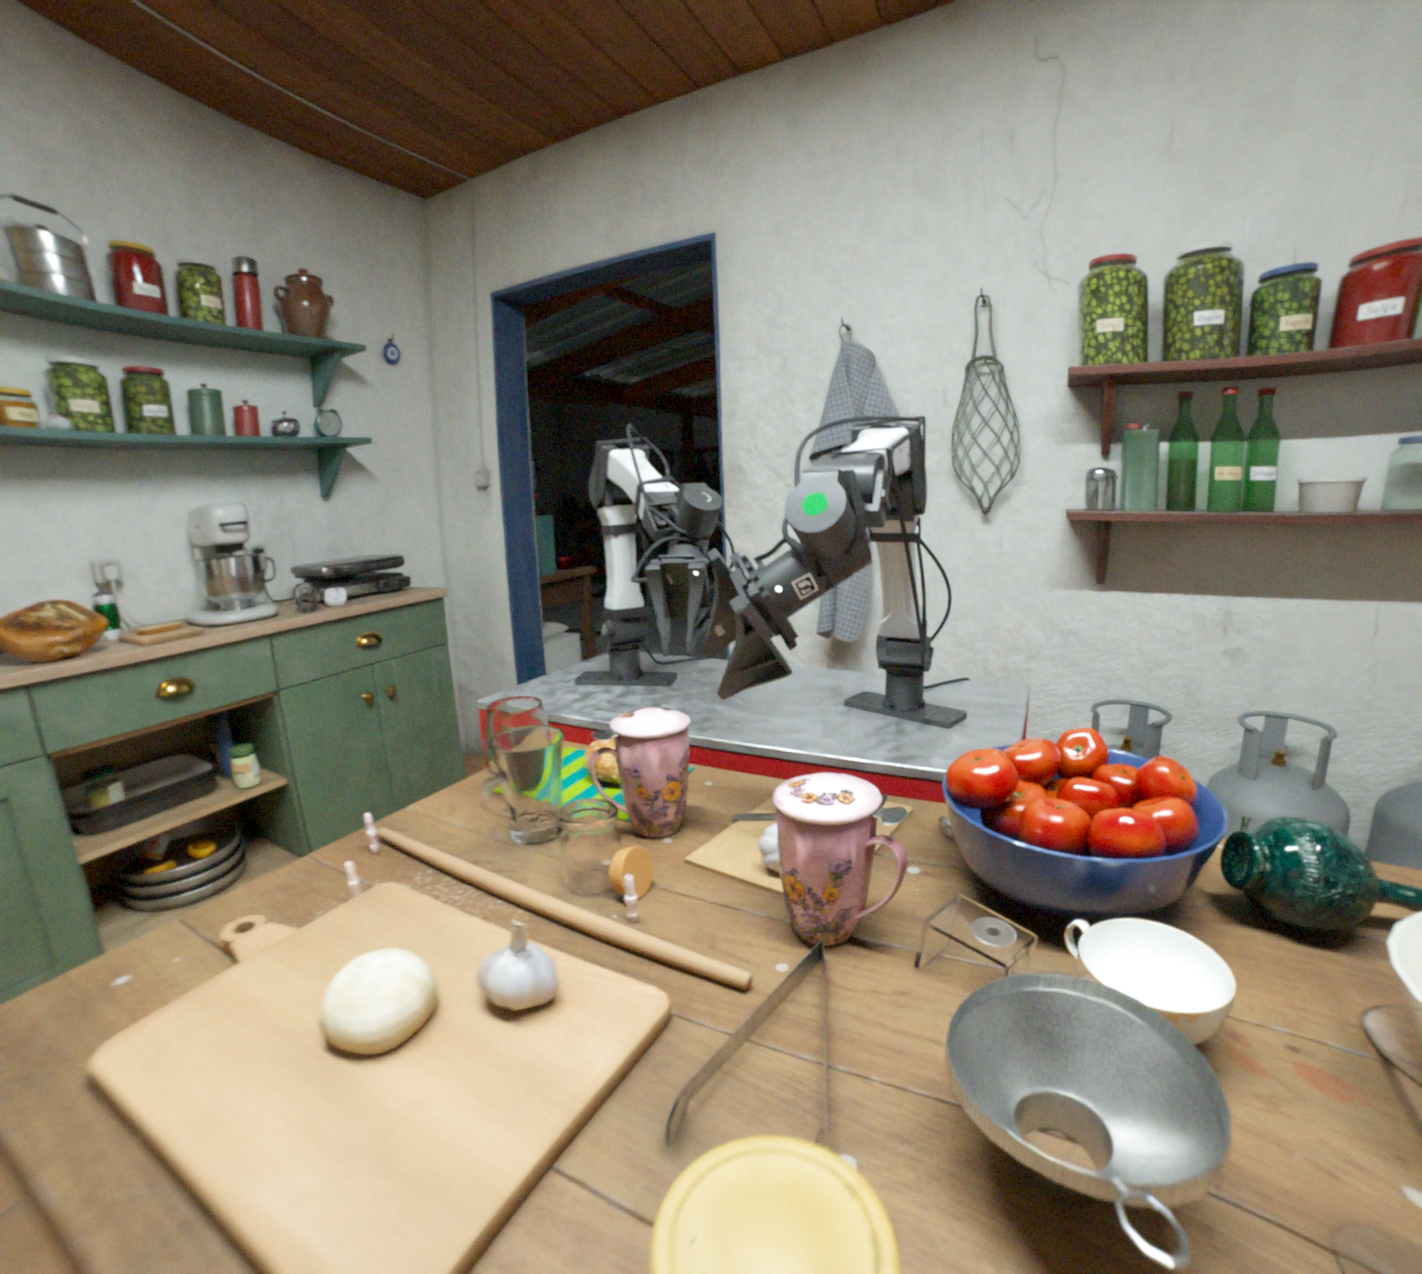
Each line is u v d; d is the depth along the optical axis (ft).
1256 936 1.684
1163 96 4.810
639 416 31.736
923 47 5.523
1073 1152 1.146
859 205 6.103
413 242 8.636
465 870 2.206
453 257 8.624
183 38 5.401
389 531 8.819
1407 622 4.721
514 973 1.497
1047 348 5.611
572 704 4.000
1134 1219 1.032
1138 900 1.618
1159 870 1.569
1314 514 4.348
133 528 5.978
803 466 6.921
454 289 8.713
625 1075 1.406
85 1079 1.378
